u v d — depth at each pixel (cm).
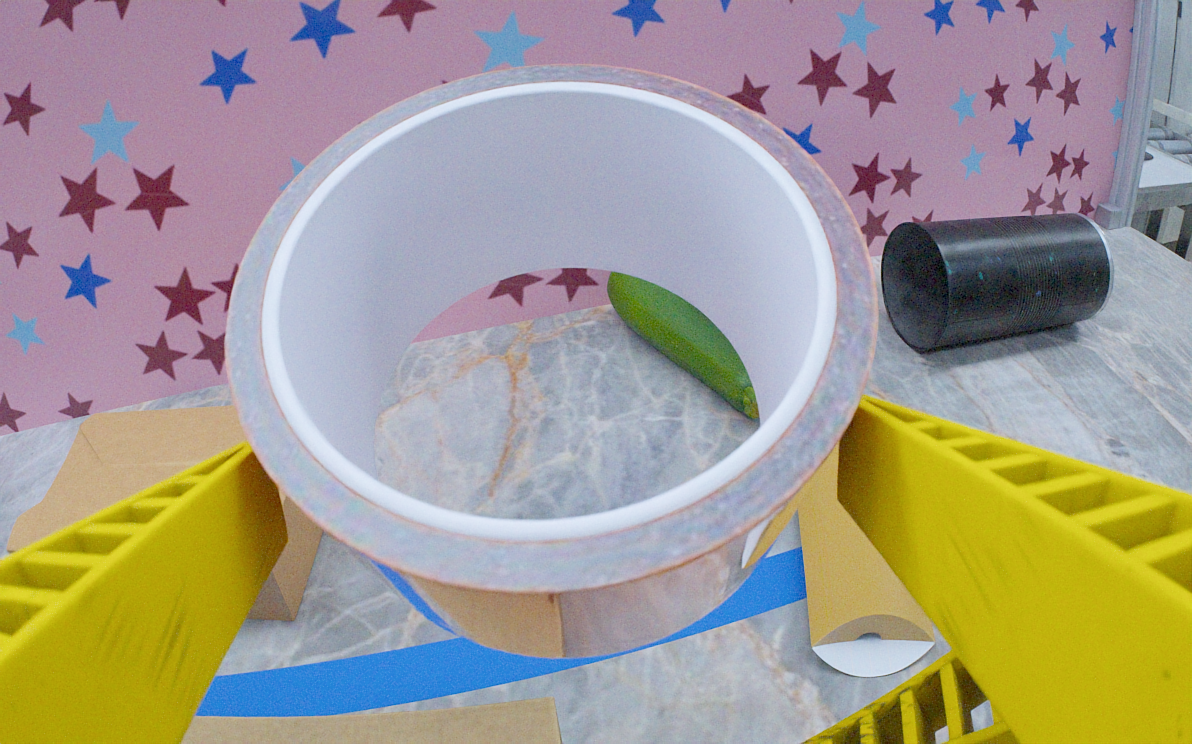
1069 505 6.0
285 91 46.0
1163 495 5.3
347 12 44.3
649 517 7.9
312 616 36.1
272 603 34.4
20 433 52.1
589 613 8.6
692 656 32.9
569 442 47.5
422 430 49.6
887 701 11.8
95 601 5.3
